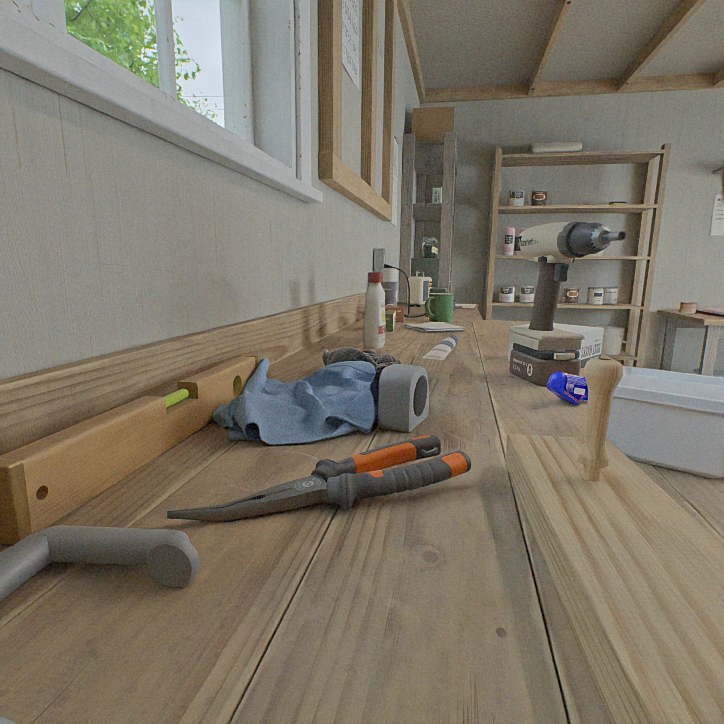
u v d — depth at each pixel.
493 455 0.470
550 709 0.199
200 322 0.680
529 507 0.343
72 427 0.371
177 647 0.229
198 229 0.662
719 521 0.351
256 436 0.494
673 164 3.387
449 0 2.389
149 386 0.535
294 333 1.007
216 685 0.208
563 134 3.483
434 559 0.300
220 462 0.444
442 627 0.244
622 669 0.183
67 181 0.439
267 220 0.896
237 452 0.469
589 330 0.893
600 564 0.245
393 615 0.252
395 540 0.321
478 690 0.207
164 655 0.224
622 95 3.366
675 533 0.275
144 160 0.543
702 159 3.348
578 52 2.940
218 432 0.524
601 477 0.348
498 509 0.364
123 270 0.519
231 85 1.002
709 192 3.378
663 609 0.213
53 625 0.242
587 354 0.898
